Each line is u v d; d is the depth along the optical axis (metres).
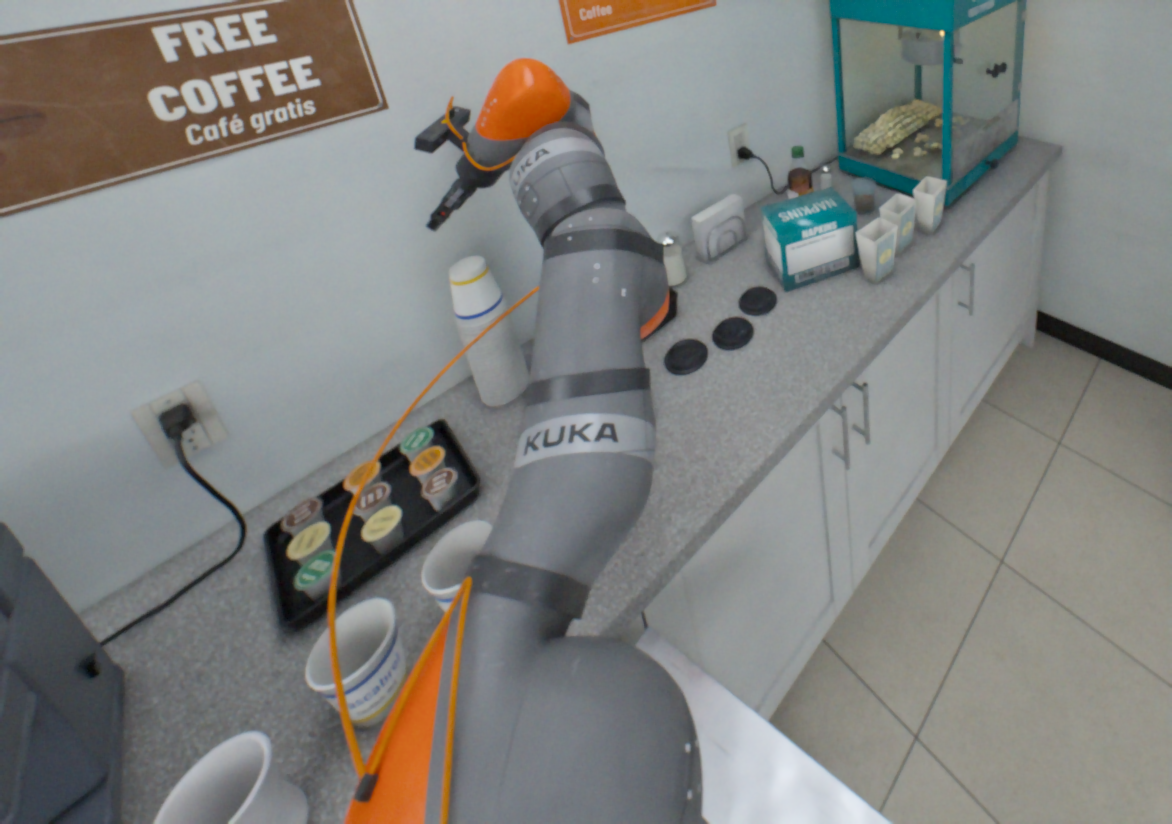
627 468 0.543
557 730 0.397
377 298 1.047
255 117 0.879
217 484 0.923
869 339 1.213
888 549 1.651
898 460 1.514
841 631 1.479
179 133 0.822
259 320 0.927
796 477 1.150
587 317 0.601
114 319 0.807
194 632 0.798
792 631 1.247
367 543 0.891
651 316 0.719
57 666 0.634
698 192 1.589
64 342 0.777
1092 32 1.895
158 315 0.840
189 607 0.827
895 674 1.392
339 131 0.962
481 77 1.115
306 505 0.908
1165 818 1.155
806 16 1.800
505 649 0.438
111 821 0.616
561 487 0.511
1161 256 1.960
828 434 1.200
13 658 0.580
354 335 1.030
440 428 1.065
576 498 0.509
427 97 1.051
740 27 1.599
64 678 0.637
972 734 1.287
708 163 1.598
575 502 0.507
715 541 0.990
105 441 0.822
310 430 1.005
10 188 0.720
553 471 0.520
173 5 0.797
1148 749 1.246
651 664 0.459
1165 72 1.785
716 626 1.035
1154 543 1.617
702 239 1.470
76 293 0.777
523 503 0.506
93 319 0.793
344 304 1.011
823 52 1.895
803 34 1.804
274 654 0.767
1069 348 2.284
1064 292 2.251
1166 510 1.696
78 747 0.620
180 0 0.802
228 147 0.863
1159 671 1.363
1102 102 1.940
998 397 2.096
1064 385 2.124
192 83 0.823
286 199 0.926
